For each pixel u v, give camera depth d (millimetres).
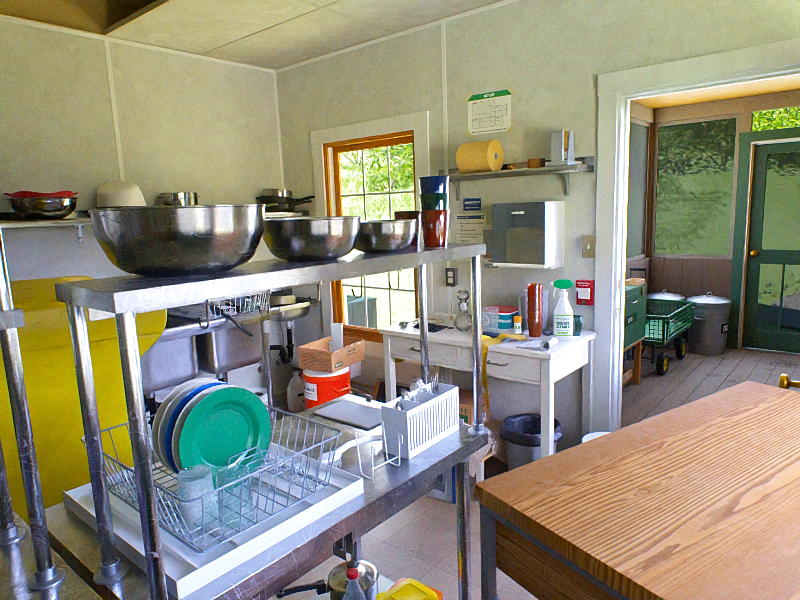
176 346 3087
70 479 1670
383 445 1491
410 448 1495
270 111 4199
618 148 2680
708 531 909
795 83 4738
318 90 3934
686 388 4512
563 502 1013
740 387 1585
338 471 1326
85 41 3204
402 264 1259
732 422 1342
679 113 5654
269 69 4158
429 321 3282
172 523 1046
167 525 1103
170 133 3626
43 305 1556
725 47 2340
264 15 3041
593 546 881
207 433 1223
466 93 3171
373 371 4001
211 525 1115
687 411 1422
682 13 2423
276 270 1009
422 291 1650
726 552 854
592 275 2856
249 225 972
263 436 1315
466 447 1527
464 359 2806
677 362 5236
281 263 1145
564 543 906
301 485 1288
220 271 1011
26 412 957
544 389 2535
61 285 911
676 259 5864
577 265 2900
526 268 3092
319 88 3925
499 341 2721
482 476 2863
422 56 3326
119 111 3376
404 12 3076
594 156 2759
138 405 831
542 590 1020
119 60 3353
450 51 3197
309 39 3494
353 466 1416
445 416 1564
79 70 3192
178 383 3135
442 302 3506
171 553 1044
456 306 3440
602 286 2815
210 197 3878
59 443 1625
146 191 3537
